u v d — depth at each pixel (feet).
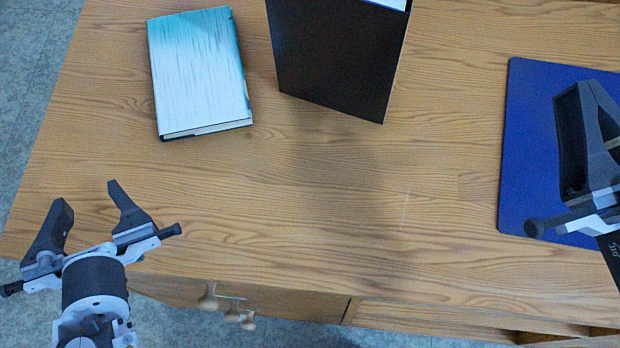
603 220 1.112
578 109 1.176
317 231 2.081
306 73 2.088
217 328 4.336
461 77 2.347
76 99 2.338
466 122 2.259
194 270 2.029
